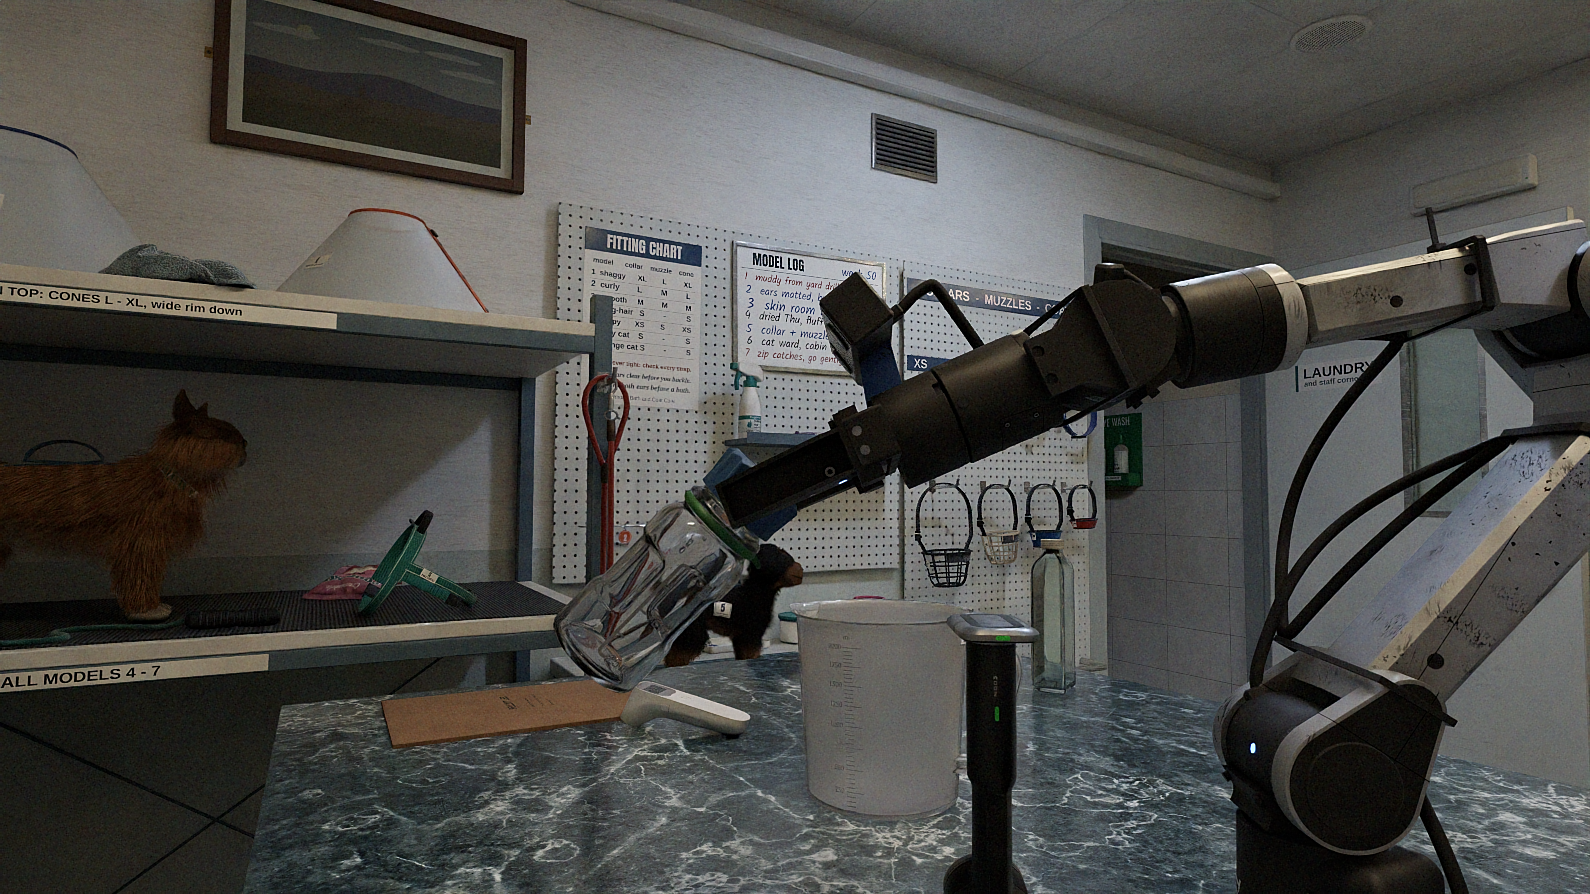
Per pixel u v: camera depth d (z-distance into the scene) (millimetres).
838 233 2403
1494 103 2779
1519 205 2713
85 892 1546
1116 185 2977
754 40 2238
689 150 2190
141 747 1594
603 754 856
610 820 684
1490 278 424
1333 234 3211
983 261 2662
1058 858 615
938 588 2492
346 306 1239
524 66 1972
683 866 600
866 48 2477
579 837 650
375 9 1823
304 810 702
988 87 2703
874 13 2344
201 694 1643
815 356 2313
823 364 2324
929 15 2352
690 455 2130
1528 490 426
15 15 1550
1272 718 447
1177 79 2709
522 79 1969
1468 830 670
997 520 2614
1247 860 444
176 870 1612
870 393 471
